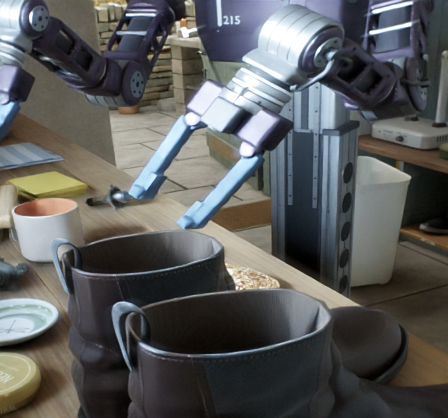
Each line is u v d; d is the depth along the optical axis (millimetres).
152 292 430
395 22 1016
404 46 987
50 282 820
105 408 469
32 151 1445
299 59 678
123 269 495
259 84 692
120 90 1167
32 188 1132
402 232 2924
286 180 1575
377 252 2455
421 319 2284
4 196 1023
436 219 2876
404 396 451
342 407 396
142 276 421
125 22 1294
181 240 498
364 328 574
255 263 843
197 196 3693
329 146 1486
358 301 2429
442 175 2911
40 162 1375
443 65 2739
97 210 1071
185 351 404
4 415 569
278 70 689
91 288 422
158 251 500
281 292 394
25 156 1407
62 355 657
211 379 330
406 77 912
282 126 708
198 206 748
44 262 869
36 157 1393
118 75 1148
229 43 1273
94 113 2632
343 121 1493
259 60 700
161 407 343
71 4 2421
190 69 5590
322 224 1583
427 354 626
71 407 576
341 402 393
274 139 720
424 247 2853
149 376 338
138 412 367
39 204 902
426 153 2762
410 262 2728
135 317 366
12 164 1349
